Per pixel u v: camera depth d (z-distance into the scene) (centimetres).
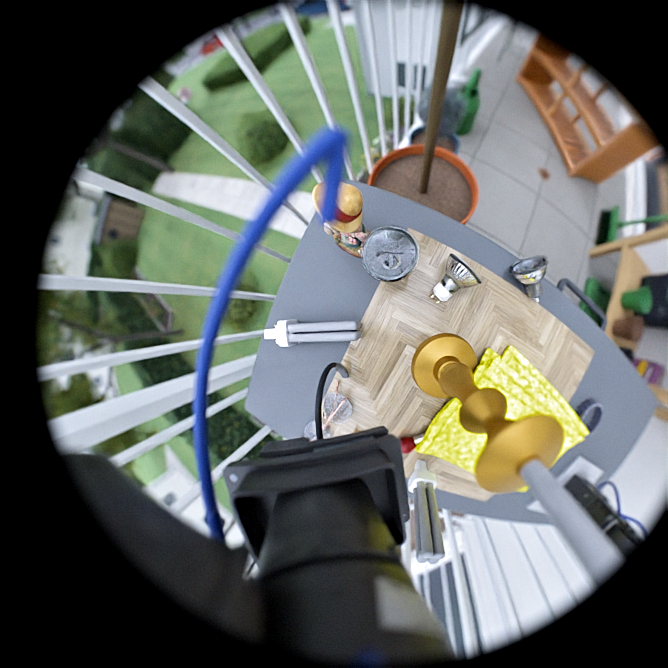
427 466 23.2
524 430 5.6
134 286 11.7
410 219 20.4
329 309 22.9
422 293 20.9
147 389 17.6
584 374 18.7
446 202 42.6
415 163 42.1
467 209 42.0
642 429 16.2
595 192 50.6
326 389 24.2
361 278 22.0
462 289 20.2
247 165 17.7
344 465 7.6
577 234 57.2
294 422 25.7
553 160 53.3
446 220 19.8
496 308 19.8
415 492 18.2
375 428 11.3
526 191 59.5
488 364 20.1
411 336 21.6
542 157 54.4
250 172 18.8
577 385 18.8
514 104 50.4
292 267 23.0
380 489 8.5
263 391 25.9
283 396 25.4
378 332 22.1
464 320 20.5
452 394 14.7
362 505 5.7
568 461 20.1
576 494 16.4
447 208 42.8
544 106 43.9
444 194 42.3
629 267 36.8
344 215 12.8
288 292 23.5
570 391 19.0
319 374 24.1
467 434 20.3
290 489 5.8
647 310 30.0
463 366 15.9
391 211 20.5
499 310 19.8
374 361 22.5
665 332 27.3
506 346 20.1
